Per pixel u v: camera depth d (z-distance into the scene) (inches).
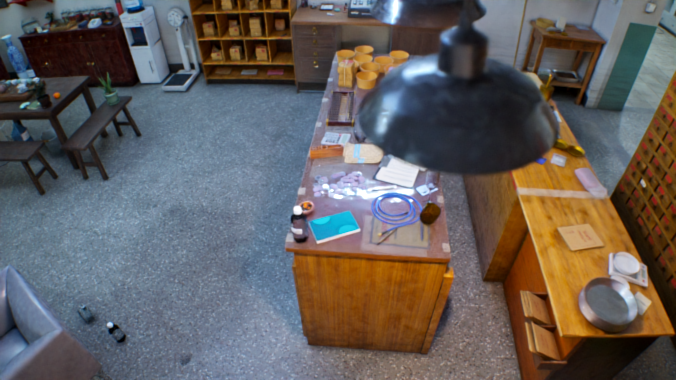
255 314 100.85
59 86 141.36
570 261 69.20
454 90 25.33
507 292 101.90
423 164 24.87
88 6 184.76
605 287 62.03
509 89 25.33
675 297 90.47
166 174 143.67
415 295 75.52
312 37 166.95
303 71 178.73
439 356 91.56
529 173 87.90
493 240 100.24
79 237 120.64
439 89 25.66
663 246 97.14
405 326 83.99
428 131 24.66
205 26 178.10
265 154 151.40
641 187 109.31
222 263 113.17
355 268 71.42
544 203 80.60
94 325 97.36
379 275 72.17
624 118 170.23
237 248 117.30
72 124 173.22
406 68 28.81
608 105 174.08
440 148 24.39
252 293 105.62
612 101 172.38
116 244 118.52
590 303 59.95
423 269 69.73
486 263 104.91
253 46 192.98
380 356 92.04
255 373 89.13
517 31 175.61
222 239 119.97
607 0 153.43
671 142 96.04
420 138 24.92
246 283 108.03
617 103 172.66
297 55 173.29
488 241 104.56
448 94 25.20
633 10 143.17
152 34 185.71
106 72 192.92
